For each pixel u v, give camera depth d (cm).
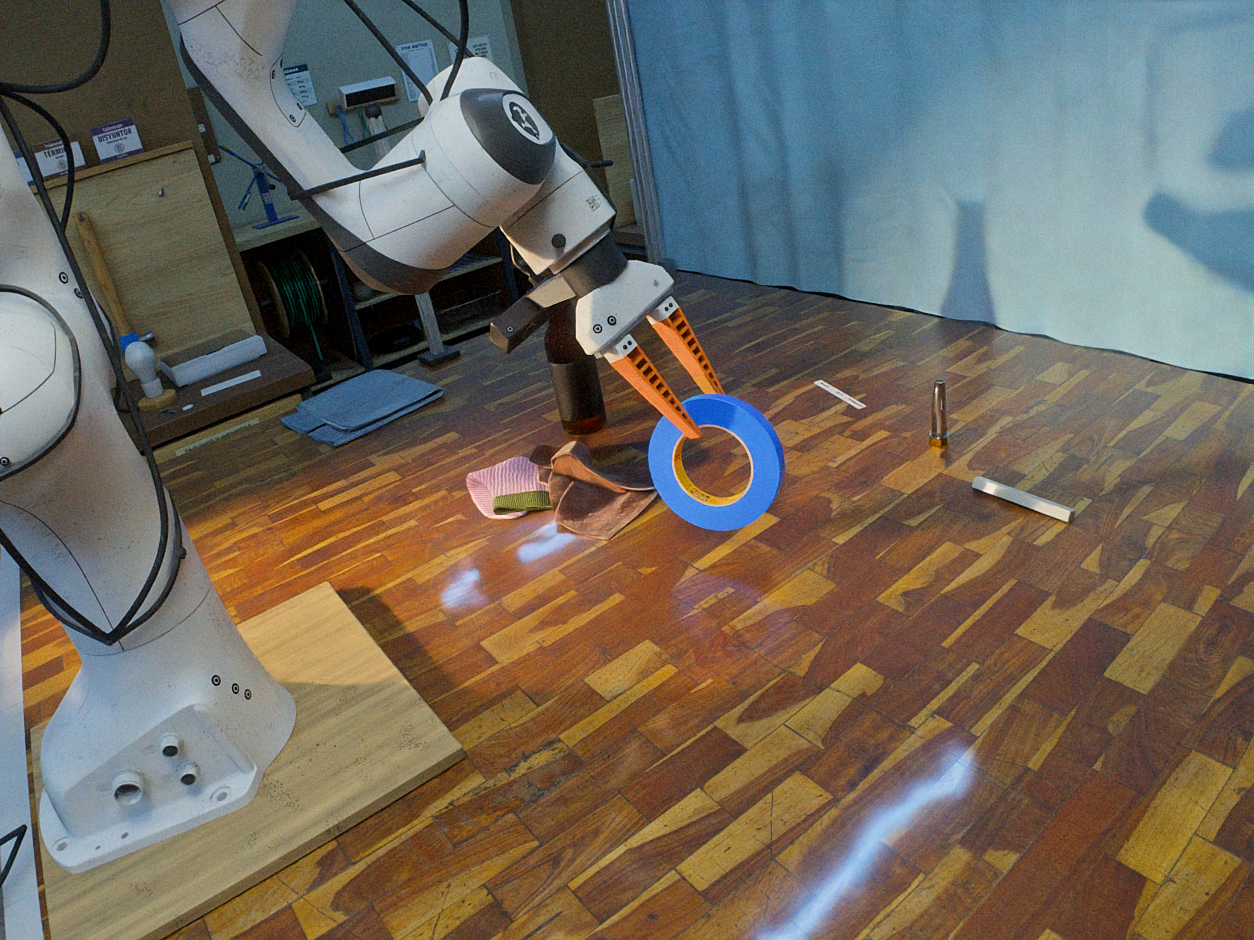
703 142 151.9
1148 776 48.4
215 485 114.9
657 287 72.4
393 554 89.6
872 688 60.5
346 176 59.5
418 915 49.4
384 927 48.8
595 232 68.3
